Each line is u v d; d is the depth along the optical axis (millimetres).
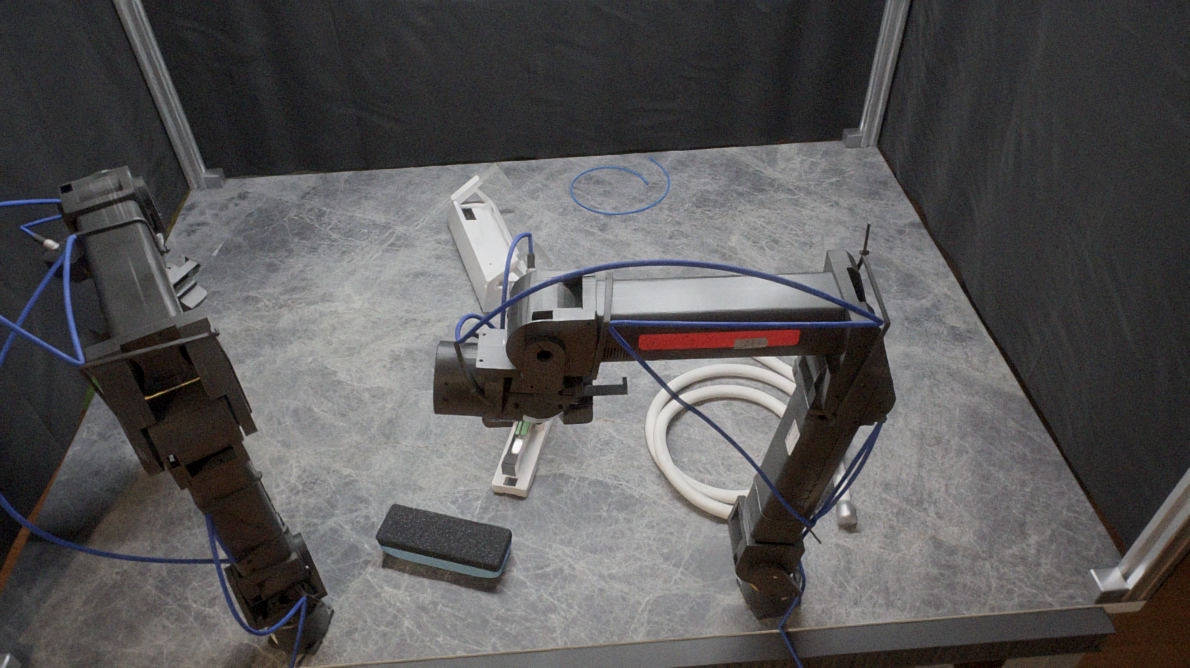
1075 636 915
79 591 987
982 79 1227
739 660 906
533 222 1479
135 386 629
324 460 1115
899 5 1440
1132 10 912
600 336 634
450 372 687
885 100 1553
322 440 1139
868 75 1555
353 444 1133
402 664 914
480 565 964
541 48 1475
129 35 1381
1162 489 918
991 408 1143
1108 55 954
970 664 1640
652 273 1369
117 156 1329
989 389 1168
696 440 1119
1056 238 1078
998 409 1141
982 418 1131
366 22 1426
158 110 1473
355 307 1332
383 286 1367
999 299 1221
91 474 1110
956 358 1212
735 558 874
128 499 1079
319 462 1113
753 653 911
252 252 1443
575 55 1499
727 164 1592
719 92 1561
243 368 1243
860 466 747
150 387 659
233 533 774
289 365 1244
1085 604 936
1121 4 927
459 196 1419
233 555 799
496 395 688
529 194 1541
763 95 1566
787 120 1619
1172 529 849
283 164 1601
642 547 1006
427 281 1373
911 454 1092
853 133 1606
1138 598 936
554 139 1601
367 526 1039
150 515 1061
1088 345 1025
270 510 785
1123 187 943
